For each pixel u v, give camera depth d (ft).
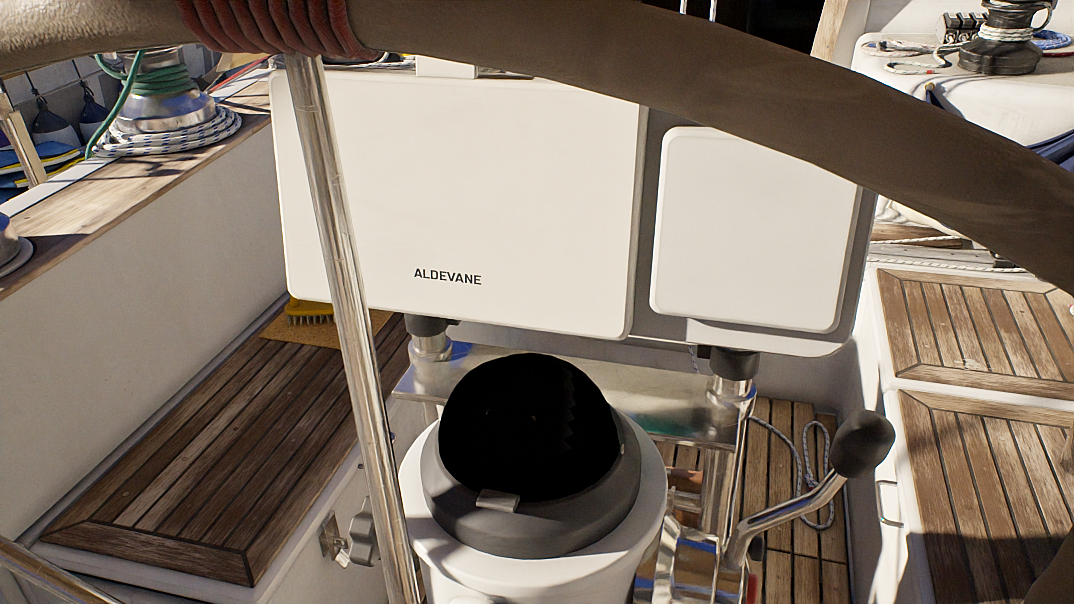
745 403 2.521
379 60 7.076
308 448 4.488
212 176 5.290
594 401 2.084
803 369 6.760
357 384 1.147
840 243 1.581
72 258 4.187
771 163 1.568
